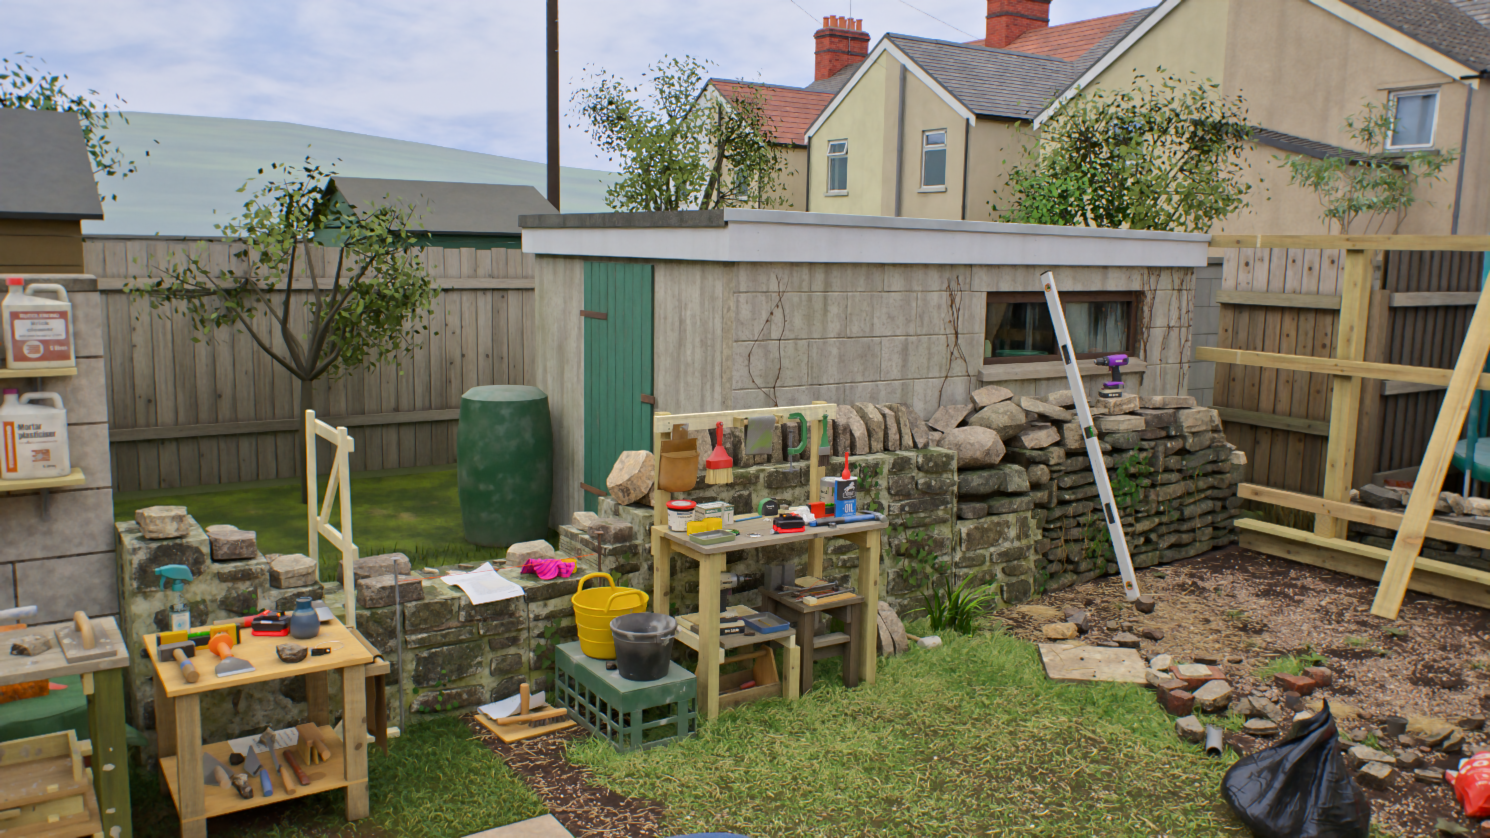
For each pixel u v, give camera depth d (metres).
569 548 4.957
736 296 5.405
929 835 3.588
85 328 3.941
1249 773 3.663
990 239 6.172
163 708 3.697
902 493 5.462
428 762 4.013
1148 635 5.436
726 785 3.893
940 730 4.371
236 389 8.194
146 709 3.808
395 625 4.234
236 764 3.672
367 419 8.687
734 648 5.069
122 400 7.812
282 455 8.422
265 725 4.030
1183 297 7.185
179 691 3.259
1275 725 4.355
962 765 4.084
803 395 5.691
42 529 3.949
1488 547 5.953
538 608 4.558
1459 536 6.068
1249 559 6.927
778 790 3.861
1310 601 6.097
